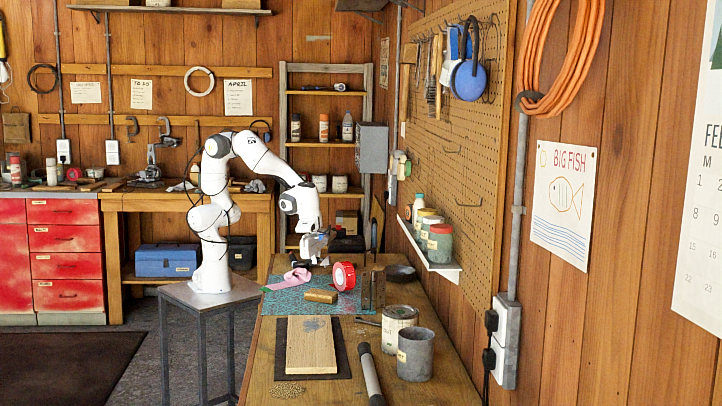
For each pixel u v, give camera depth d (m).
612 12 0.966
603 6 0.923
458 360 1.896
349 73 4.824
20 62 4.650
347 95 4.854
